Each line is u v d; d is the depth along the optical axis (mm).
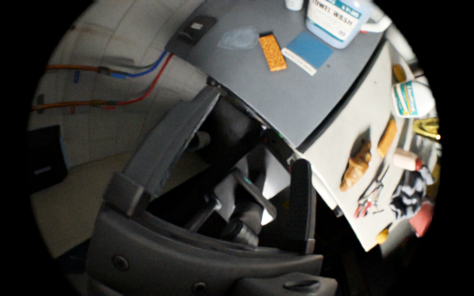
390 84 111
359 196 231
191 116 52
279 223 1392
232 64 286
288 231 75
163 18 247
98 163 479
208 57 302
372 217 210
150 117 723
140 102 561
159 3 162
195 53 311
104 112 381
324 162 263
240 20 233
